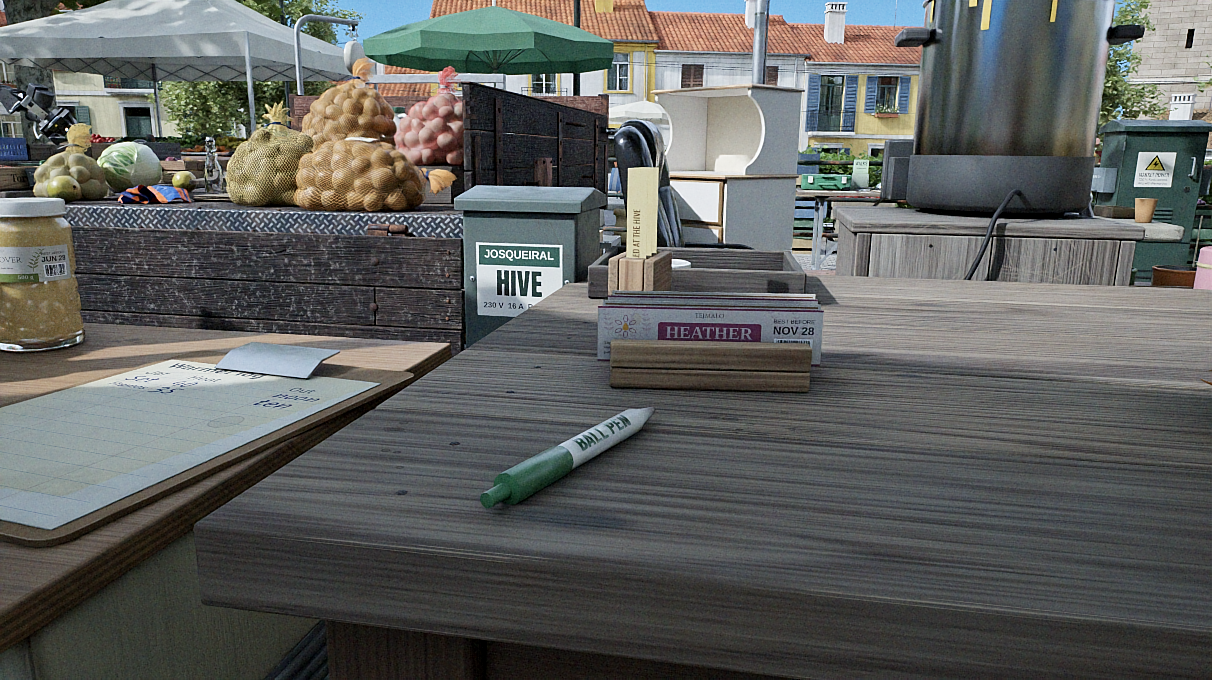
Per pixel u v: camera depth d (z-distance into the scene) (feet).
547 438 1.241
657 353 1.487
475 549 0.892
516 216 2.716
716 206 11.601
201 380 2.096
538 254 2.728
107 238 7.611
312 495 1.027
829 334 1.988
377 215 7.345
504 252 2.749
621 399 1.443
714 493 1.047
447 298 7.079
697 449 1.203
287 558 0.930
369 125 9.099
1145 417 1.377
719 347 1.479
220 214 7.635
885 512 0.998
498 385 1.520
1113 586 0.831
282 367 2.154
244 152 8.181
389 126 9.337
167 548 1.413
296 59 13.878
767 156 11.923
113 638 1.302
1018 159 3.230
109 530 1.304
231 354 2.232
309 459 1.146
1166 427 1.327
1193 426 1.334
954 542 0.922
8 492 1.404
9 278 2.356
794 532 0.942
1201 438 1.277
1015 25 3.144
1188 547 0.917
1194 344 1.928
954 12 3.289
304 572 0.930
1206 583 0.839
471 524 0.952
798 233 20.026
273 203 8.301
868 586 0.825
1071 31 3.124
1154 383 1.587
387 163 7.584
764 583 0.831
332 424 1.893
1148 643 0.768
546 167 9.480
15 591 1.122
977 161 3.293
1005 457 1.186
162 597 1.407
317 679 1.902
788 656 0.840
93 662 1.265
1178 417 1.379
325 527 0.940
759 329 1.517
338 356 2.421
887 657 0.820
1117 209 11.626
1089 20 3.133
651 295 1.692
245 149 8.159
